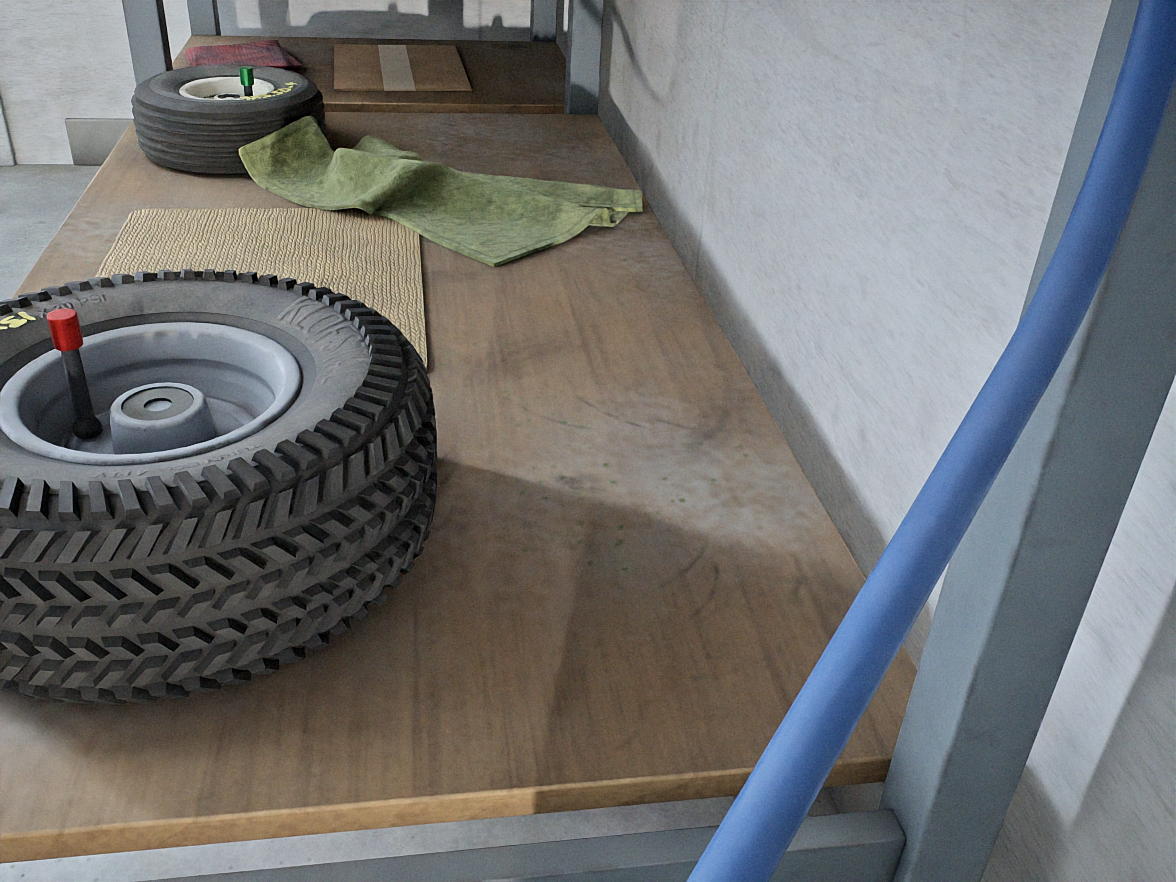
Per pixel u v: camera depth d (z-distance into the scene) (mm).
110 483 537
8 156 2076
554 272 1113
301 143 1312
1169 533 498
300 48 1872
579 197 1279
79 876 802
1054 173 575
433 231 1177
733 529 752
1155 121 269
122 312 713
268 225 1172
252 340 700
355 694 603
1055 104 572
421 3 2057
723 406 896
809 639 661
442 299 1044
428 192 1239
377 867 534
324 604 596
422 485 643
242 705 592
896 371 771
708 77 1212
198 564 531
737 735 592
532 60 1886
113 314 710
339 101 1606
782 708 611
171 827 528
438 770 561
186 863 816
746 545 737
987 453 247
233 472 551
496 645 642
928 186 714
